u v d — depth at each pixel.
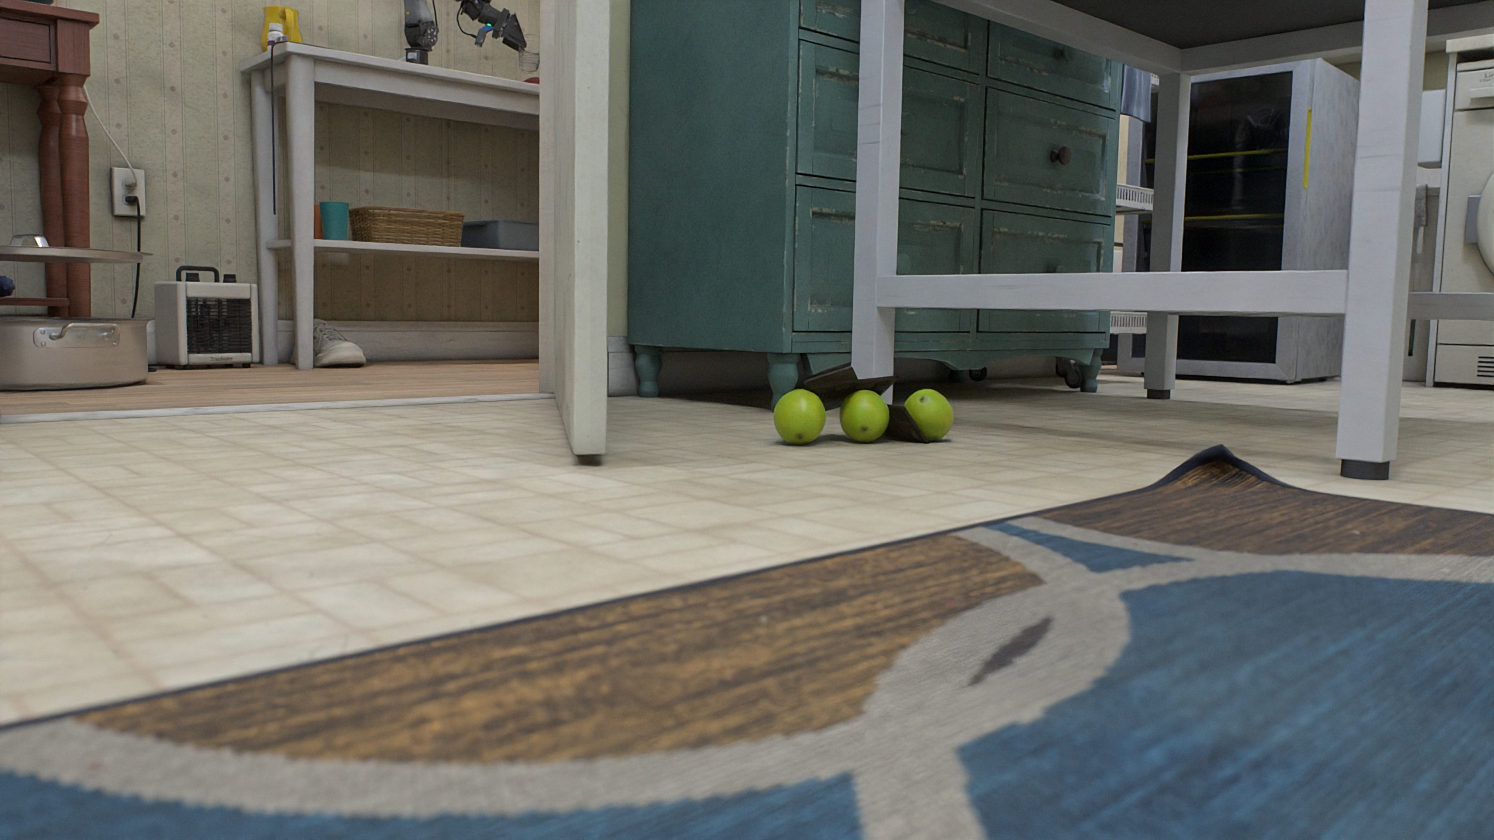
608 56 1.139
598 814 0.344
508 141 3.521
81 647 0.532
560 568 0.715
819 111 1.826
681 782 0.369
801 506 0.961
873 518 0.910
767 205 1.820
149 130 2.828
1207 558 0.729
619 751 0.394
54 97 2.607
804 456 1.294
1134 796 0.363
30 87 2.646
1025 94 2.202
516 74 3.519
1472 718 0.439
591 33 1.134
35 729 0.401
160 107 2.841
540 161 2.119
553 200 2.073
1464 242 2.888
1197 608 0.602
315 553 0.744
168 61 2.844
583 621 0.557
